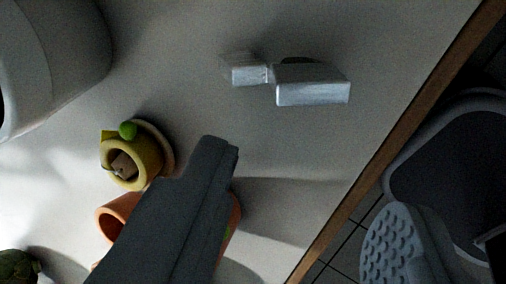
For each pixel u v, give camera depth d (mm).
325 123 231
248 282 347
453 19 174
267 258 318
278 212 286
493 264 824
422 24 181
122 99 308
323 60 213
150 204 60
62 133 374
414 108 202
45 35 219
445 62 184
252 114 254
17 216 531
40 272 596
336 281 1566
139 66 281
